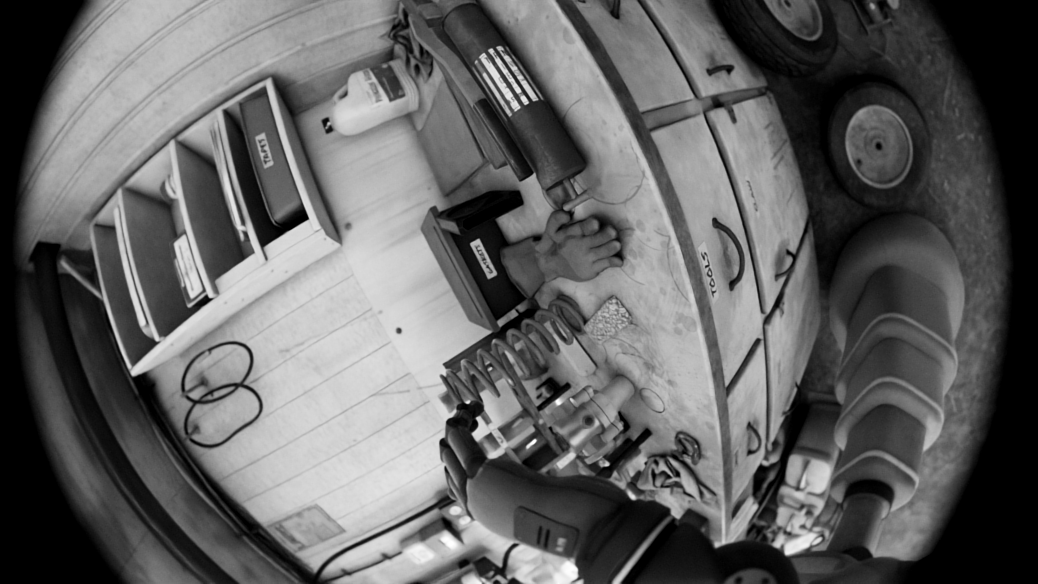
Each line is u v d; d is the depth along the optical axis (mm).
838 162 472
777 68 450
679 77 352
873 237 447
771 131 523
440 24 306
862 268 484
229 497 497
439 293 825
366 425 724
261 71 422
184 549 194
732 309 377
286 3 310
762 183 455
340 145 717
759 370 435
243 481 534
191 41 215
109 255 277
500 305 615
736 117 427
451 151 595
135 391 366
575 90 281
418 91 629
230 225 566
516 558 886
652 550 94
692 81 382
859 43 282
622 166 286
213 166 532
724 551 78
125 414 294
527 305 716
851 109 369
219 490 477
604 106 263
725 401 323
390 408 755
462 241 592
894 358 263
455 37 302
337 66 586
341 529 646
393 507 729
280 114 459
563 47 258
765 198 457
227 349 570
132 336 312
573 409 449
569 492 136
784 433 948
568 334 491
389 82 599
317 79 588
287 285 657
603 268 380
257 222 477
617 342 454
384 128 767
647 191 275
